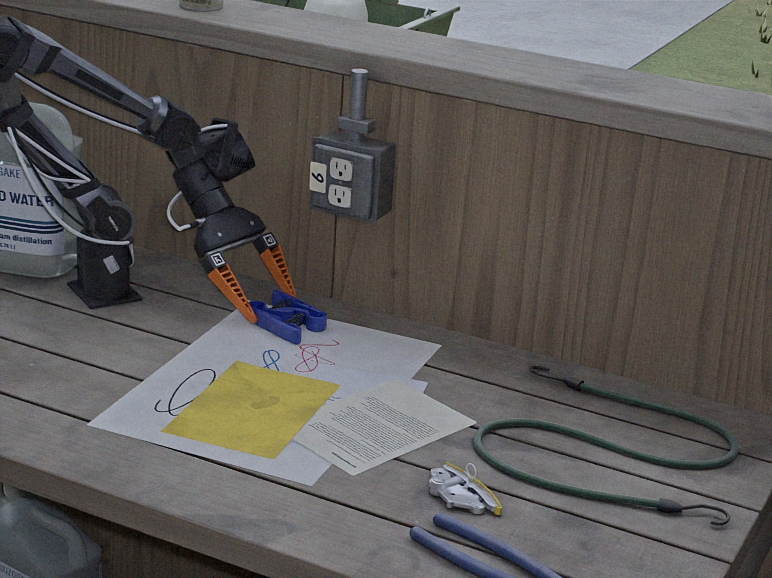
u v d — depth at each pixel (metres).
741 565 1.719
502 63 2.073
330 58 2.112
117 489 1.694
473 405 1.928
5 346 2.000
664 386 2.050
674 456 1.839
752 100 1.977
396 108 2.096
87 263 2.126
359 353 2.044
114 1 2.260
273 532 1.633
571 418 1.912
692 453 1.849
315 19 2.236
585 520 1.693
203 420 1.848
